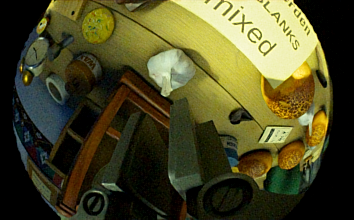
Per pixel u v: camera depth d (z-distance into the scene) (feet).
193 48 0.590
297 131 0.767
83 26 0.536
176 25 0.526
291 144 0.846
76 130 1.132
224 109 0.804
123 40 0.622
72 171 0.336
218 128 0.939
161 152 0.202
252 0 0.172
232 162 0.888
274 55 0.246
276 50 0.234
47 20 0.424
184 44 0.585
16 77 0.594
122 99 0.628
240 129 0.898
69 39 0.598
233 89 0.692
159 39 0.591
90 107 1.083
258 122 0.812
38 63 0.505
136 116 0.186
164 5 0.464
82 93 0.750
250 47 0.257
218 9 0.217
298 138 0.820
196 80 0.710
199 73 0.677
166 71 0.524
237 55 0.556
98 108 1.057
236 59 0.571
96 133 0.475
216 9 0.219
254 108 0.741
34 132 0.825
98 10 0.470
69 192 0.278
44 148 0.864
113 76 0.809
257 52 0.259
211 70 0.648
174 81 0.569
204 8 0.224
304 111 0.389
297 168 0.913
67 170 0.917
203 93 0.759
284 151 0.885
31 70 0.464
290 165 0.783
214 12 0.225
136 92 0.704
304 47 0.180
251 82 0.631
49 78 0.864
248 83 0.640
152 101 0.734
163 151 0.212
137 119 0.177
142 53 0.661
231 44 0.528
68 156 1.005
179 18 0.499
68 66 0.608
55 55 0.513
